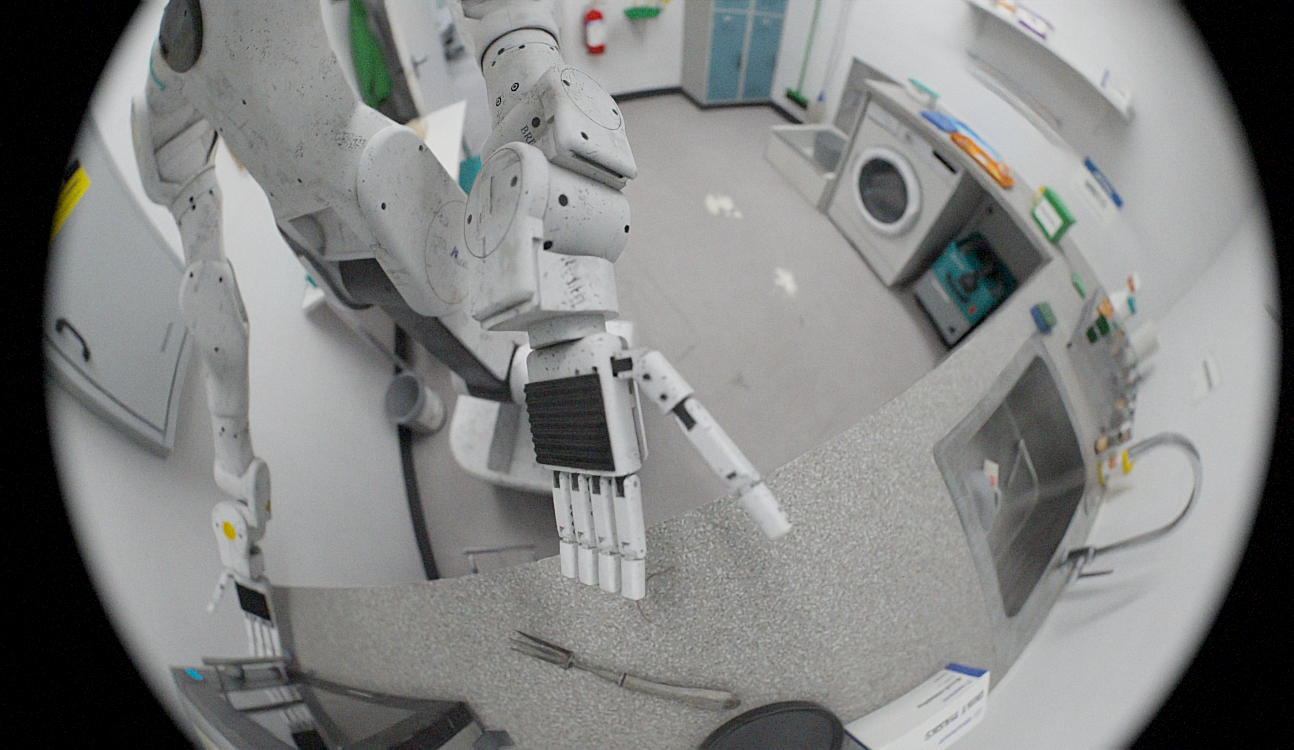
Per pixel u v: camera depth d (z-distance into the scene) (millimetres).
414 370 1409
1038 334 482
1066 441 390
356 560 599
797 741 188
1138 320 430
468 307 511
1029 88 639
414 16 986
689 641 286
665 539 346
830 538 340
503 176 185
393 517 895
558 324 208
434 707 173
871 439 398
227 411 187
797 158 1916
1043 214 684
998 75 769
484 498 1161
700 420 180
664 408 187
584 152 199
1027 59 545
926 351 1498
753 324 1552
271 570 275
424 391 1148
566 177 201
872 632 271
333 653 190
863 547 331
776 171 2145
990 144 1051
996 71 739
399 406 1174
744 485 168
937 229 1314
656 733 217
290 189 175
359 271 321
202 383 249
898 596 291
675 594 315
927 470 372
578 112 200
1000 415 571
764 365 1456
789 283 1670
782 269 1712
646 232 1815
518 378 690
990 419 568
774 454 1275
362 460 857
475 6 214
